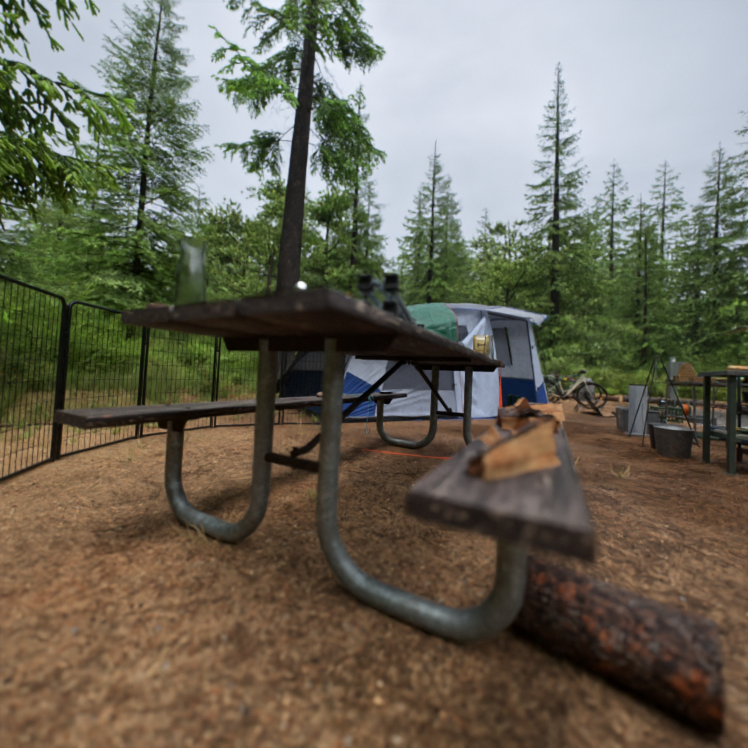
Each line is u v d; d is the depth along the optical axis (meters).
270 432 1.050
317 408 4.328
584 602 0.677
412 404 4.495
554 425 1.035
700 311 16.474
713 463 2.641
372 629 0.761
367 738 0.533
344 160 8.547
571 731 0.557
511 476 0.553
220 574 0.939
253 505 1.030
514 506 0.421
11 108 3.630
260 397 1.040
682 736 0.557
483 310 5.517
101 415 1.000
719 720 0.527
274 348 1.031
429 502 0.448
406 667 0.666
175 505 1.231
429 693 0.613
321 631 0.749
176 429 1.254
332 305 0.555
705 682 0.540
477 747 0.527
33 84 3.624
